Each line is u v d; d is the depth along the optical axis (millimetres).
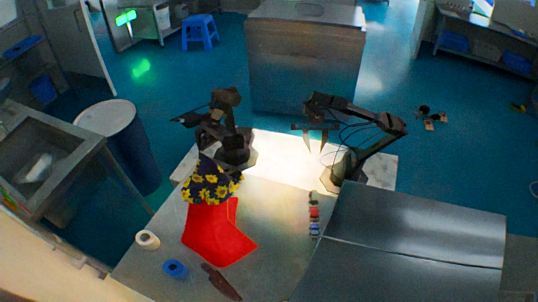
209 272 813
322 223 981
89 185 1230
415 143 2258
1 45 1893
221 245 903
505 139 2277
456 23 3415
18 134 1289
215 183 1006
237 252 898
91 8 5522
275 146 1517
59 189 981
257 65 2114
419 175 2014
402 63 3247
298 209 1026
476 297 385
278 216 1006
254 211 1022
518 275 717
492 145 2222
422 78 3007
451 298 396
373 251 493
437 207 556
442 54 3524
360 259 483
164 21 3597
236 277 832
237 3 4343
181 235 943
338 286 444
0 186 857
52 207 1019
